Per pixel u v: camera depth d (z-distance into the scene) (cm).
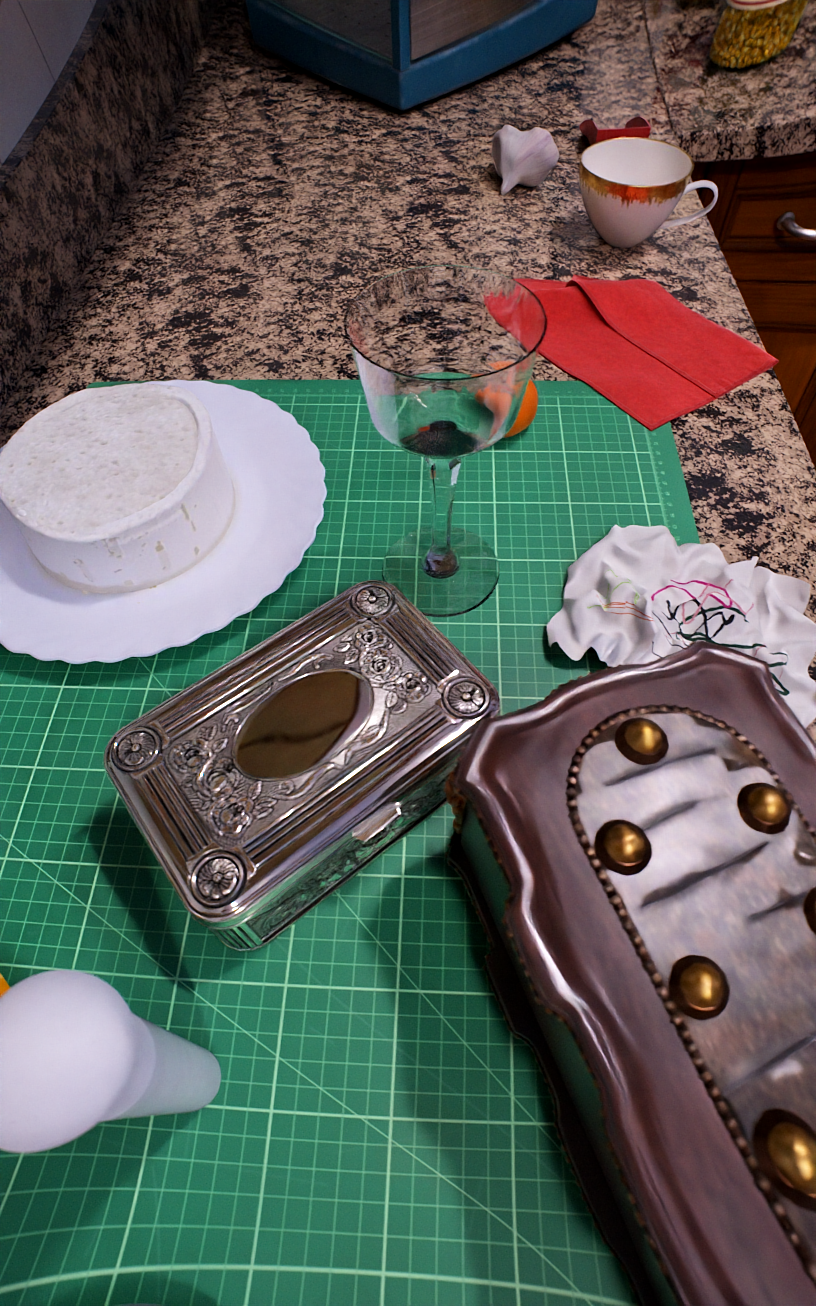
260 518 46.3
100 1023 17.8
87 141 66.2
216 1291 25.7
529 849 23.3
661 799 23.8
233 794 30.1
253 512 46.6
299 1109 28.7
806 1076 19.2
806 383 110.3
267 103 87.9
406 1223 26.4
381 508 47.2
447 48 82.8
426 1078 29.2
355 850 31.8
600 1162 25.3
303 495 46.2
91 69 68.0
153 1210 26.9
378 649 34.0
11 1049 16.8
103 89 69.8
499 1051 29.7
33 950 32.4
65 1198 27.3
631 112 83.1
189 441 42.9
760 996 20.3
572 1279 25.5
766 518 46.2
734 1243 17.6
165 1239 26.5
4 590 43.2
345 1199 26.9
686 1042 19.8
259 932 30.9
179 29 89.7
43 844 35.2
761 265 94.6
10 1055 16.7
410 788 30.7
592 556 42.1
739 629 39.8
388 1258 25.9
